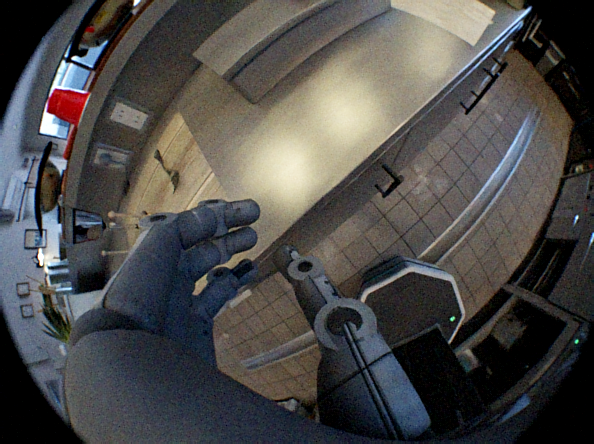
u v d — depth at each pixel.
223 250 0.092
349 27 0.173
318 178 0.195
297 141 0.204
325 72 0.194
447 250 0.778
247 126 0.230
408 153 0.409
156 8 0.107
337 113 0.189
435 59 0.142
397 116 0.166
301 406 0.962
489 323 0.498
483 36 0.096
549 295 0.238
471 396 0.167
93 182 0.283
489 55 0.134
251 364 1.152
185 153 0.275
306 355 1.005
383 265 0.832
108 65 0.131
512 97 0.517
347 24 0.167
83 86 1.160
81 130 0.169
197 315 0.066
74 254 0.308
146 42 0.162
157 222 0.050
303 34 0.160
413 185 0.840
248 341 1.158
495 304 0.607
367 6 0.141
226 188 0.237
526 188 0.544
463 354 0.512
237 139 0.235
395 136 0.180
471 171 0.714
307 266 0.087
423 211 0.820
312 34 0.165
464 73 0.140
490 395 0.308
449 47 0.130
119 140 0.283
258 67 0.175
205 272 0.079
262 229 0.216
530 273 0.445
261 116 0.223
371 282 0.710
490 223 0.666
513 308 0.439
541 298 0.270
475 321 0.652
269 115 0.219
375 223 0.908
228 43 0.158
